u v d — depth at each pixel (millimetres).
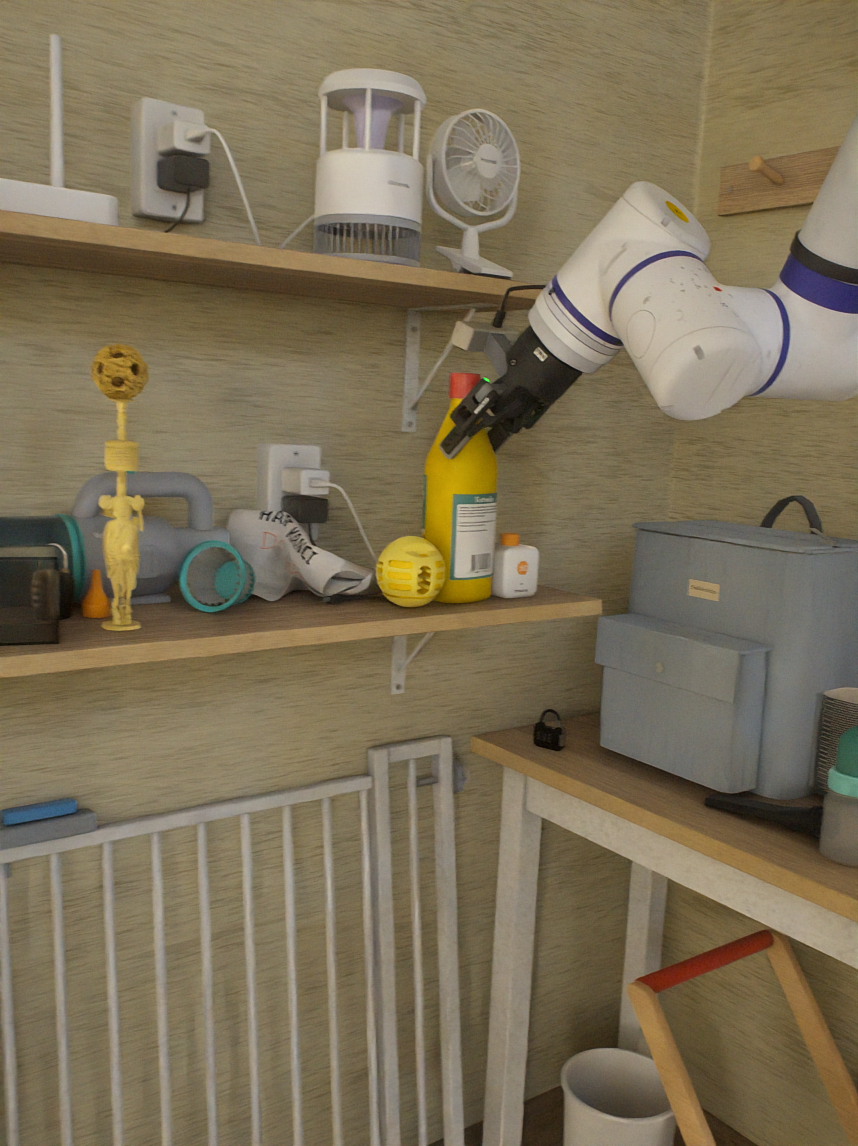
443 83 1422
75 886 1290
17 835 1206
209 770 1372
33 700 1227
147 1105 1393
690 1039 1831
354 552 1451
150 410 1256
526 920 1608
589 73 1564
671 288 985
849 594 1391
